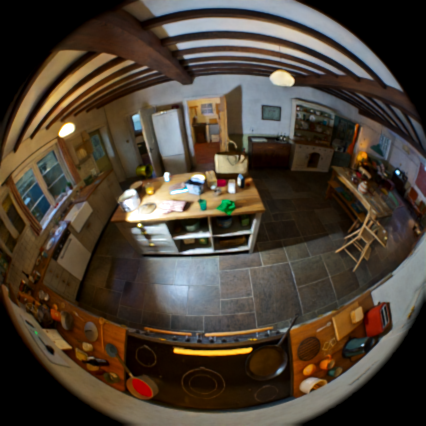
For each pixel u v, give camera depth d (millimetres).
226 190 1705
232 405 243
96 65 494
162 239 1778
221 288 1719
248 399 271
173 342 625
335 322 519
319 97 2491
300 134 3333
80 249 1772
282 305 1431
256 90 2705
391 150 2676
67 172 1989
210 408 229
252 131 3477
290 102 2816
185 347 600
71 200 2055
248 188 1703
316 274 1628
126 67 884
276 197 2954
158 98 2795
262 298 1551
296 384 277
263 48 807
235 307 1512
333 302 1244
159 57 684
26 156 700
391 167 3047
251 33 491
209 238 2168
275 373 387
